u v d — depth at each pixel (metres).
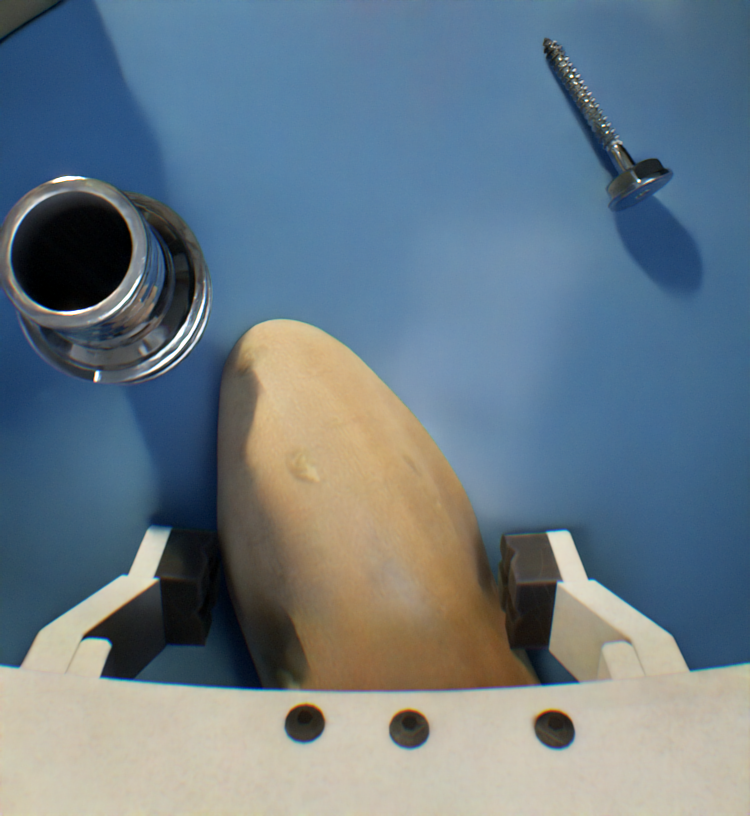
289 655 0.115
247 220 0.200
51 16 0.218
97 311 0.104
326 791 0.073
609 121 0.240
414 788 0.074
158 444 0.167
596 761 0.077
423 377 0.188
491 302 0.202
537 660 0.156
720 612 0.168
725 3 0.276
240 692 0.088
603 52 0.253
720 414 0.197
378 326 0.193
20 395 0.165
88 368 0.127
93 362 0.127
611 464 0.185
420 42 0.240
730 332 0.210
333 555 0.122
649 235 0.222
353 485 0.129
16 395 0.165
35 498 0.154
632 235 0.221
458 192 0.217
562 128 0.235
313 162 0.213
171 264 0.134
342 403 0.146
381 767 0.077
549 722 0.082
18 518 0.151
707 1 0.275
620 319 0.207
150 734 0.078
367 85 0.229
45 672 0.087
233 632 0.148
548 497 0.178
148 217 0.143
